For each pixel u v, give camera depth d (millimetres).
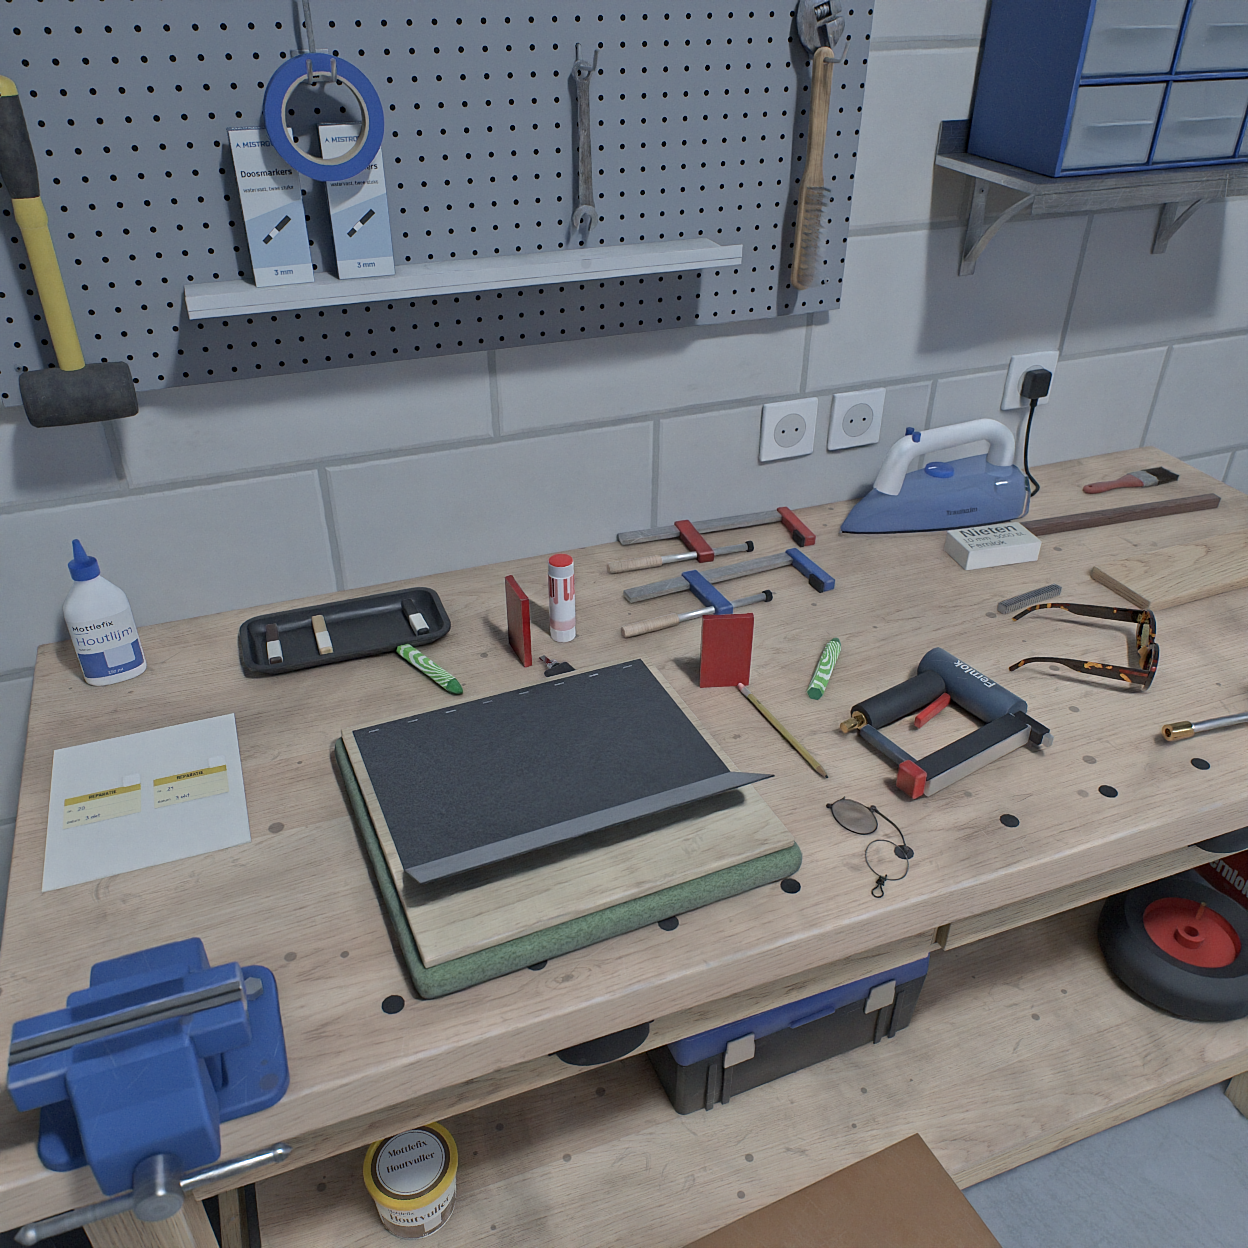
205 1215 1003
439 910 897
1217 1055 1585
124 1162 697
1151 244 1598
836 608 1376
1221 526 1569
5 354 1107
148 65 1024
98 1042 696
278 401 1255
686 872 934
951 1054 1584
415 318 1239
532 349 1335
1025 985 1687
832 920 947
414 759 1055
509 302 1269
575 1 1129
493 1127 1484
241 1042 722
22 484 1201
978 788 1092
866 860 1006
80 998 725
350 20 1065
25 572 1252
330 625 1331
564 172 1215
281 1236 1360
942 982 1691
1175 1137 1740
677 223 1293
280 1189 1410
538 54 1142
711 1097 1484
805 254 1326
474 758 1057
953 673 1193
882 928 971
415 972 863
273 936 929
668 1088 1504
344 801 1071
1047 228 1517
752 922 945
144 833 1030
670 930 936
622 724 1103
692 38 1190
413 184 1164
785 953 936
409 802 1004
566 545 1500
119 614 1195
